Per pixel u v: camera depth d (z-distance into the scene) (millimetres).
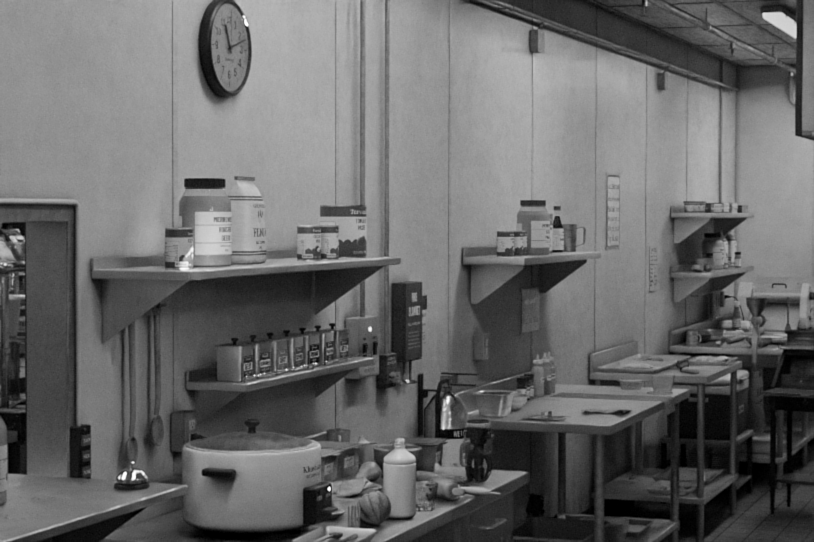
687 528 9935
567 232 8601
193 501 4755
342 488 5489
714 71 12875
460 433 7058
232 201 5207
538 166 8696
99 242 4790
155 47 5065
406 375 7016
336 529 4768
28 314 4677
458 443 7053
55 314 4647
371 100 6622
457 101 7543
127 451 4874
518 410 7802
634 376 9569
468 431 5725
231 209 5208
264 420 5787
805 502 10835
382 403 6776
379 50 6690
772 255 13645
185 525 4937
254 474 4683
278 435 4860
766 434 11735
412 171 7044
